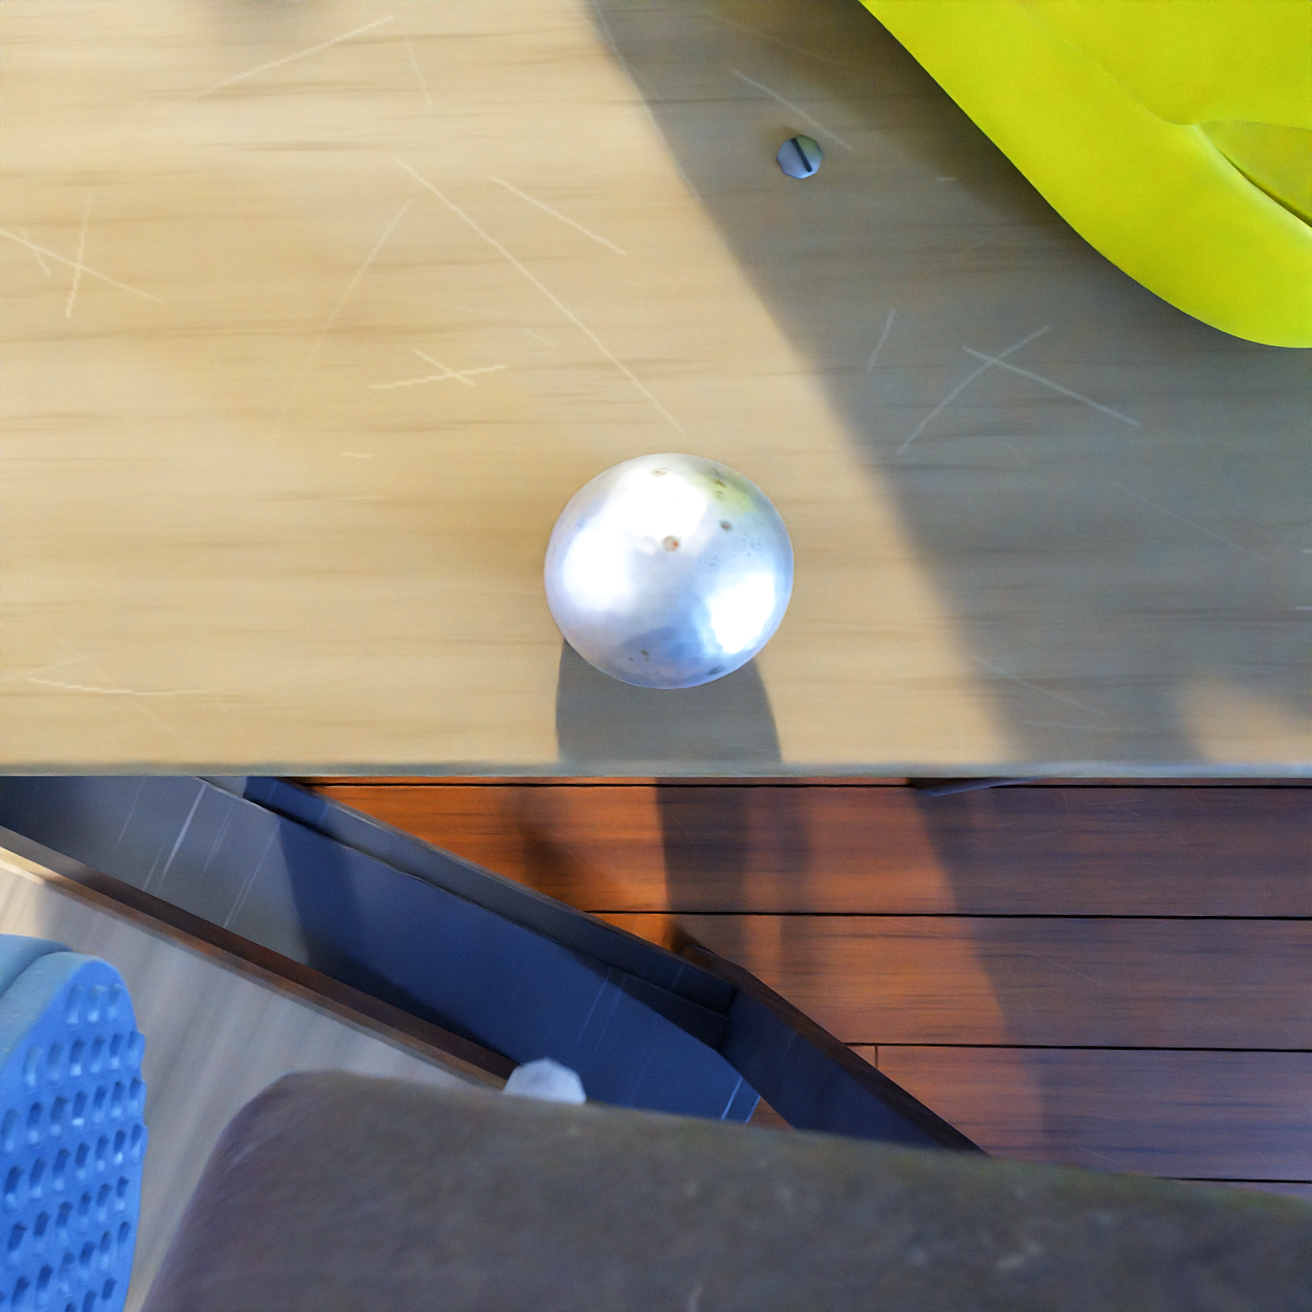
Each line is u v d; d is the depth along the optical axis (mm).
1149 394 306
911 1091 1031
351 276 318
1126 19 255
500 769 318
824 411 311
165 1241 403
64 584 324
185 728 322
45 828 921
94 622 323
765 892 1036
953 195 308
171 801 915
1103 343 307
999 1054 1026
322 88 318
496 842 1049
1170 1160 1019
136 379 322
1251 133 276
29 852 438
